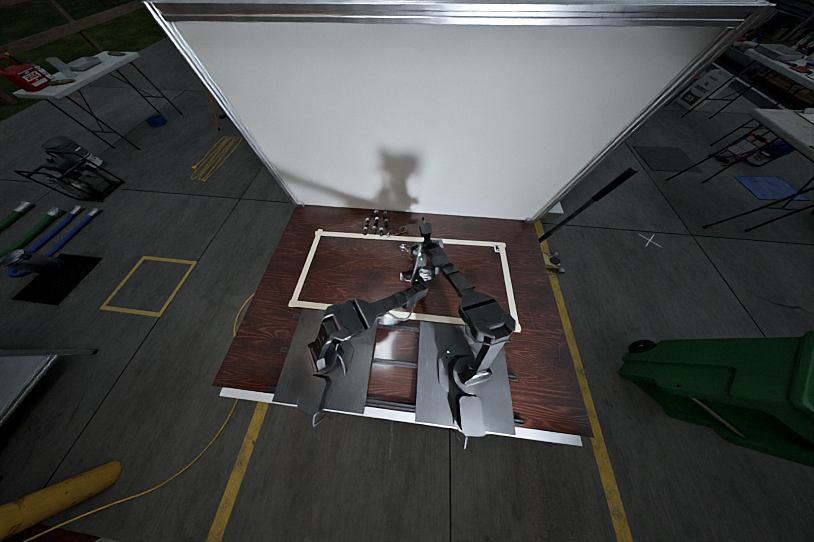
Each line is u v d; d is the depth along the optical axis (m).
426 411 0.646
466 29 0.454
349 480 1.218
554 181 0.808
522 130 0.642
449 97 0.580
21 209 2.289
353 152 0.783
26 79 2.122
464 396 0.619
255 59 0.546
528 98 0.562
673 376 1.184
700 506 1.146
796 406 0.771
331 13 0.441
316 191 1.017
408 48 0.494
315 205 1.122
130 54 2.692
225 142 2.930
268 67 0.559
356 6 0.424
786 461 1.230
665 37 0.435
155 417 1.381
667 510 1.140
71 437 1.336
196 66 0.554
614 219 2.152
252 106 0.662
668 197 2.293
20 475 1.250
